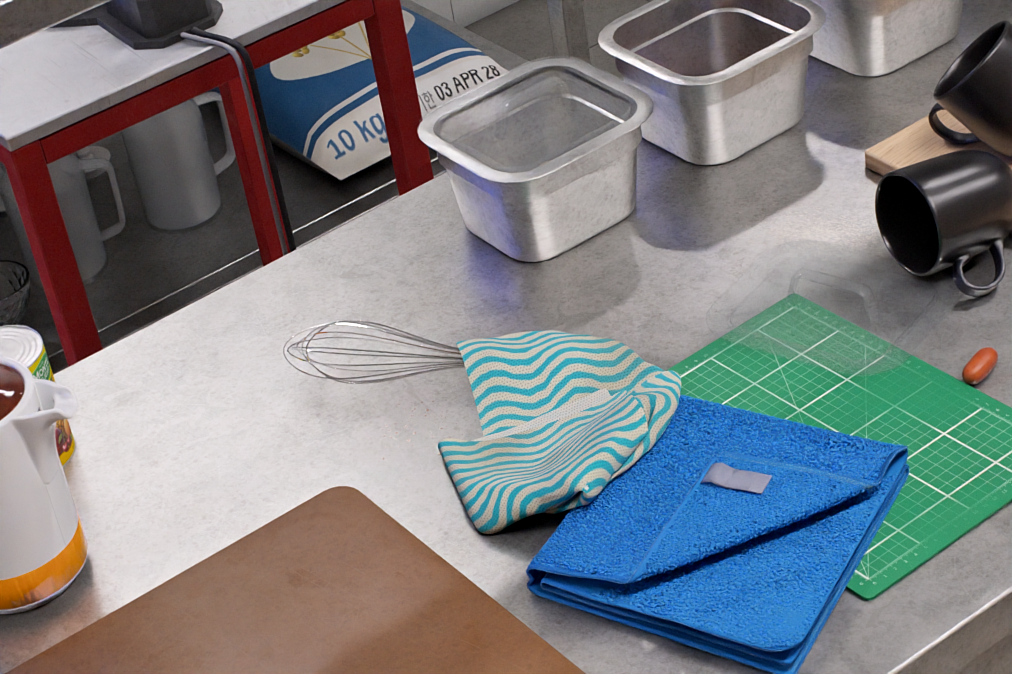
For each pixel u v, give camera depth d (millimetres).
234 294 1971
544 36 4136
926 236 1861
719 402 1742
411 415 1791
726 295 1861
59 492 1643
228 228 3373
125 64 2375
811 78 2123
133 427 1834
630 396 1680
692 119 1990
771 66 1991
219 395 1853
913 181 1786
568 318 1868
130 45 2403
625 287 1892
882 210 1850
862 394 1724
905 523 1600
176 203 3454
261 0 2449
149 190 3498
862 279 1851
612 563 1568
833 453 1629
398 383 1829
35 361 1751
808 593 1523
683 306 1857
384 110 2579
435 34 3554
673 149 2040
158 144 3610
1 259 3397
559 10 3431
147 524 1730
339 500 1697
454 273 1946
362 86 3456
